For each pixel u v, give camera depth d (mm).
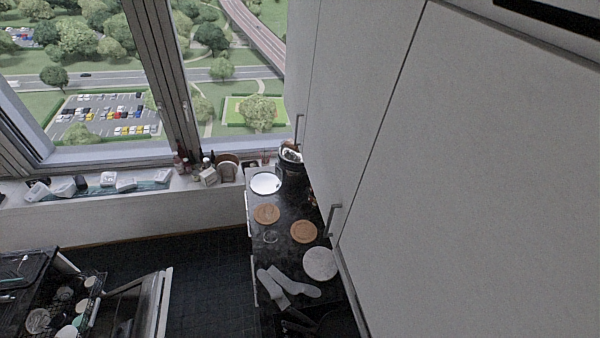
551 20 309
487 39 348
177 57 1821
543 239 304
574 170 270
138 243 2621
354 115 761
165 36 1716
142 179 2327
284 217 1900
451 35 404
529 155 311
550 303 303
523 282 331
